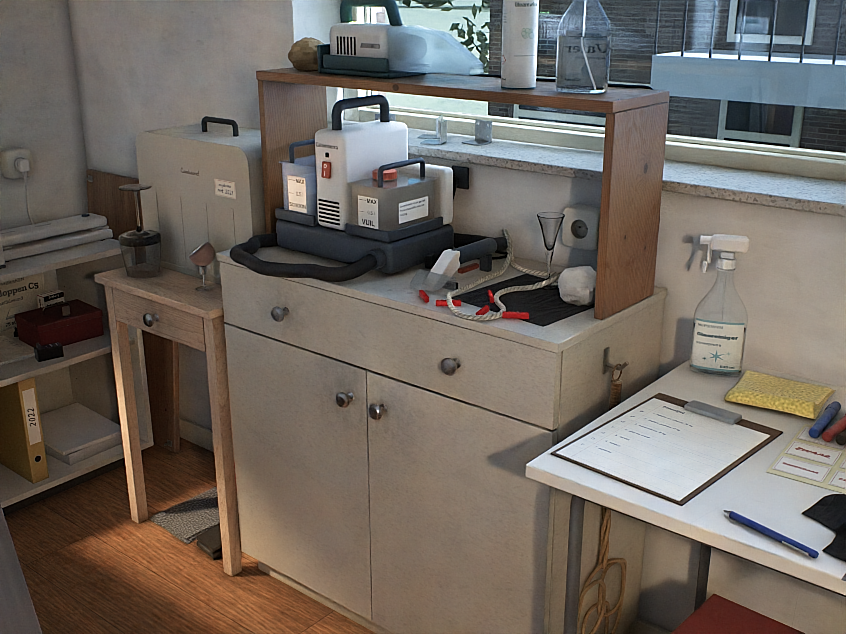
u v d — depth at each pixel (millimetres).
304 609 2359
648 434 1550
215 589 2436
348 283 1989
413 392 1923
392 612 2142
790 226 1764
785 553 1239
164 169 2447
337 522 2185
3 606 1121
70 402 3297
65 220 2861
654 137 1777
